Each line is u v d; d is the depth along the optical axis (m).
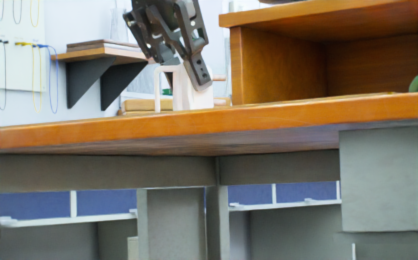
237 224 4.811
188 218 1.627
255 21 1.293
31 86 3.671
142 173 1.494
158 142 1.118
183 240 1.612
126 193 3.157
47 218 2.854
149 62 3.961
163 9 1.091
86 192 3.000
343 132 0.935
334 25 1.343
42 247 3.693
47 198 2.858
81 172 1.380
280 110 0.937
